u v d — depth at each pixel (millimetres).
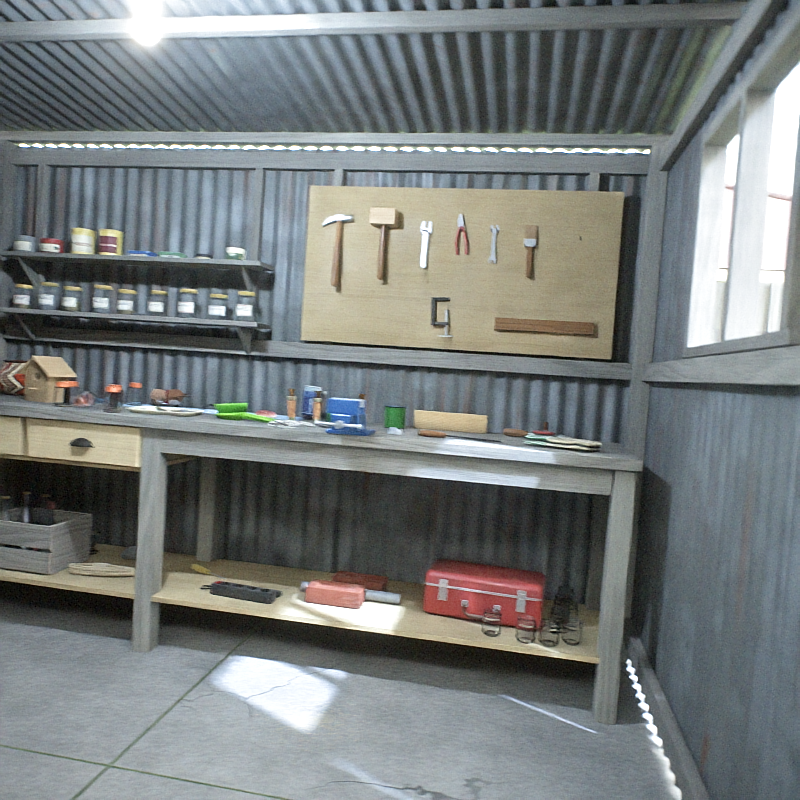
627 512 2234
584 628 2531
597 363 2797
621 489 2235
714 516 1730
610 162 2765
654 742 2169
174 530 3211
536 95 2486
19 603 2966
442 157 2887
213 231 3129
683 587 2020
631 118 2610
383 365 2998
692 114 2168
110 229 3035
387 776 1891
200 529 3039
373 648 2746
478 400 2940
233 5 2114
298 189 3045
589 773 1972
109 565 2782
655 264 2712
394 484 3004
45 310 3064
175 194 3156
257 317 3097
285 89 2625
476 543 2946
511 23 1984
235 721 2123
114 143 3164
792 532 1239
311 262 2981
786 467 1321
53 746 1925
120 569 2737
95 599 3075
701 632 1798
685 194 2386
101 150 3212
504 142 2812
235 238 3112
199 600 2549
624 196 2804
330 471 3058
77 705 2154
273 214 3084
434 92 2528
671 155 2506
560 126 2741
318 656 2636
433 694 2390
